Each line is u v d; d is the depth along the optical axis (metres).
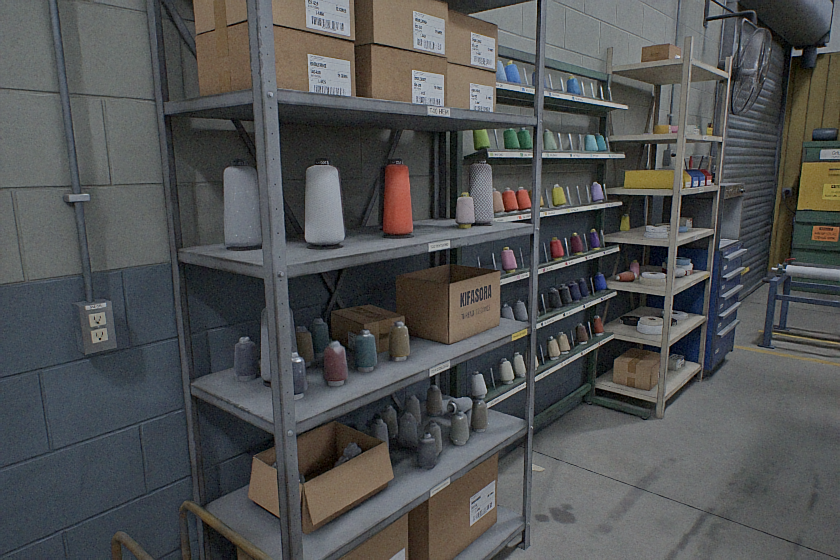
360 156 1.969
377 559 1.687
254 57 1.127
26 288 1.274
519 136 2.514
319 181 1.422
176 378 1.566
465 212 1.887
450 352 1.777
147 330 1.489
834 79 6.651
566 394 3.444
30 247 1.270
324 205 1.431
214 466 1.689
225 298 1.648
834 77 6.648
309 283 1.871
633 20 3.505
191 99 1.310
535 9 2.675
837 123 6.697
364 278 2.056
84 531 1.432
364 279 2.056
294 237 1.701
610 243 3.659
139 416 1.501
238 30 1.261
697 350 3.969
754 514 2.452
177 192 1.481
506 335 1.948
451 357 1.731
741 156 5.730
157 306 1.501
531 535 2.326
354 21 1.440
